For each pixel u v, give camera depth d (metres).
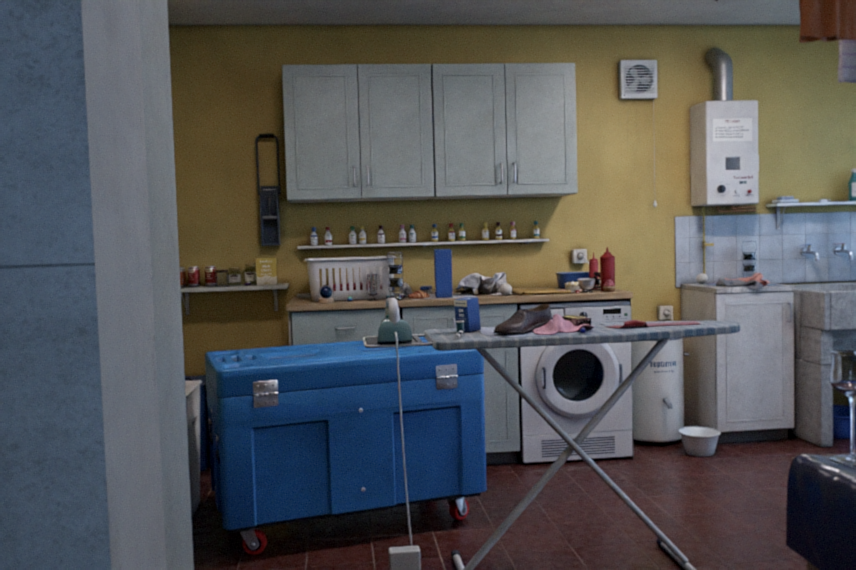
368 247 4.627
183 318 4.534
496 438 4.154
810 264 4.921
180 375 1.290
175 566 1.201
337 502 3.107
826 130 4.896
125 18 0.791
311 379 3.049
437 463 3.260
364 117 4.269
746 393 4.439
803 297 4.470
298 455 3.061
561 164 4.400
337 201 4.541
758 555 2.942
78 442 0.670
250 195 4.539
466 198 4.642
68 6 0.651
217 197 4.519
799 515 1.518
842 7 2.790
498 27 4.643
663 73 4.765
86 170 0.659
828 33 2.782
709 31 4.782
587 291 4.208
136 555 0.760
